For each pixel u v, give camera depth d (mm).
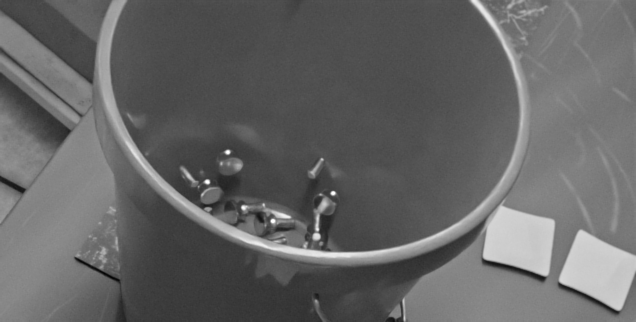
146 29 835
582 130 1150
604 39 1206
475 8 820
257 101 965
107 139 751
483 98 834
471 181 839
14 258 1010
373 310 824
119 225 868
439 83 874
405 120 917
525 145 772
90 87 2040
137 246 834
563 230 1094
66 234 1027
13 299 993
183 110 944
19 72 2055
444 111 878
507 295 1056
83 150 1067
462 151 862
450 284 1053
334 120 964
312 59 927
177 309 851
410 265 734
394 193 956
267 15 895
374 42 896
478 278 1060
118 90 824
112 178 1058
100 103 748
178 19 861
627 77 1187
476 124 843
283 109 971
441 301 1044
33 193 1041
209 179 1024
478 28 824
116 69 803
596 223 1103
